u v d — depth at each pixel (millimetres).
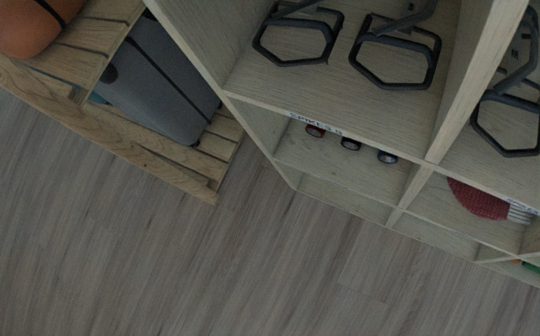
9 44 488
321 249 1032
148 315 1098
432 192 617
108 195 1286
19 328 1224
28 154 1512
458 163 350
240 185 1159
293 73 434
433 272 922
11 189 1484
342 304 965
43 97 453
